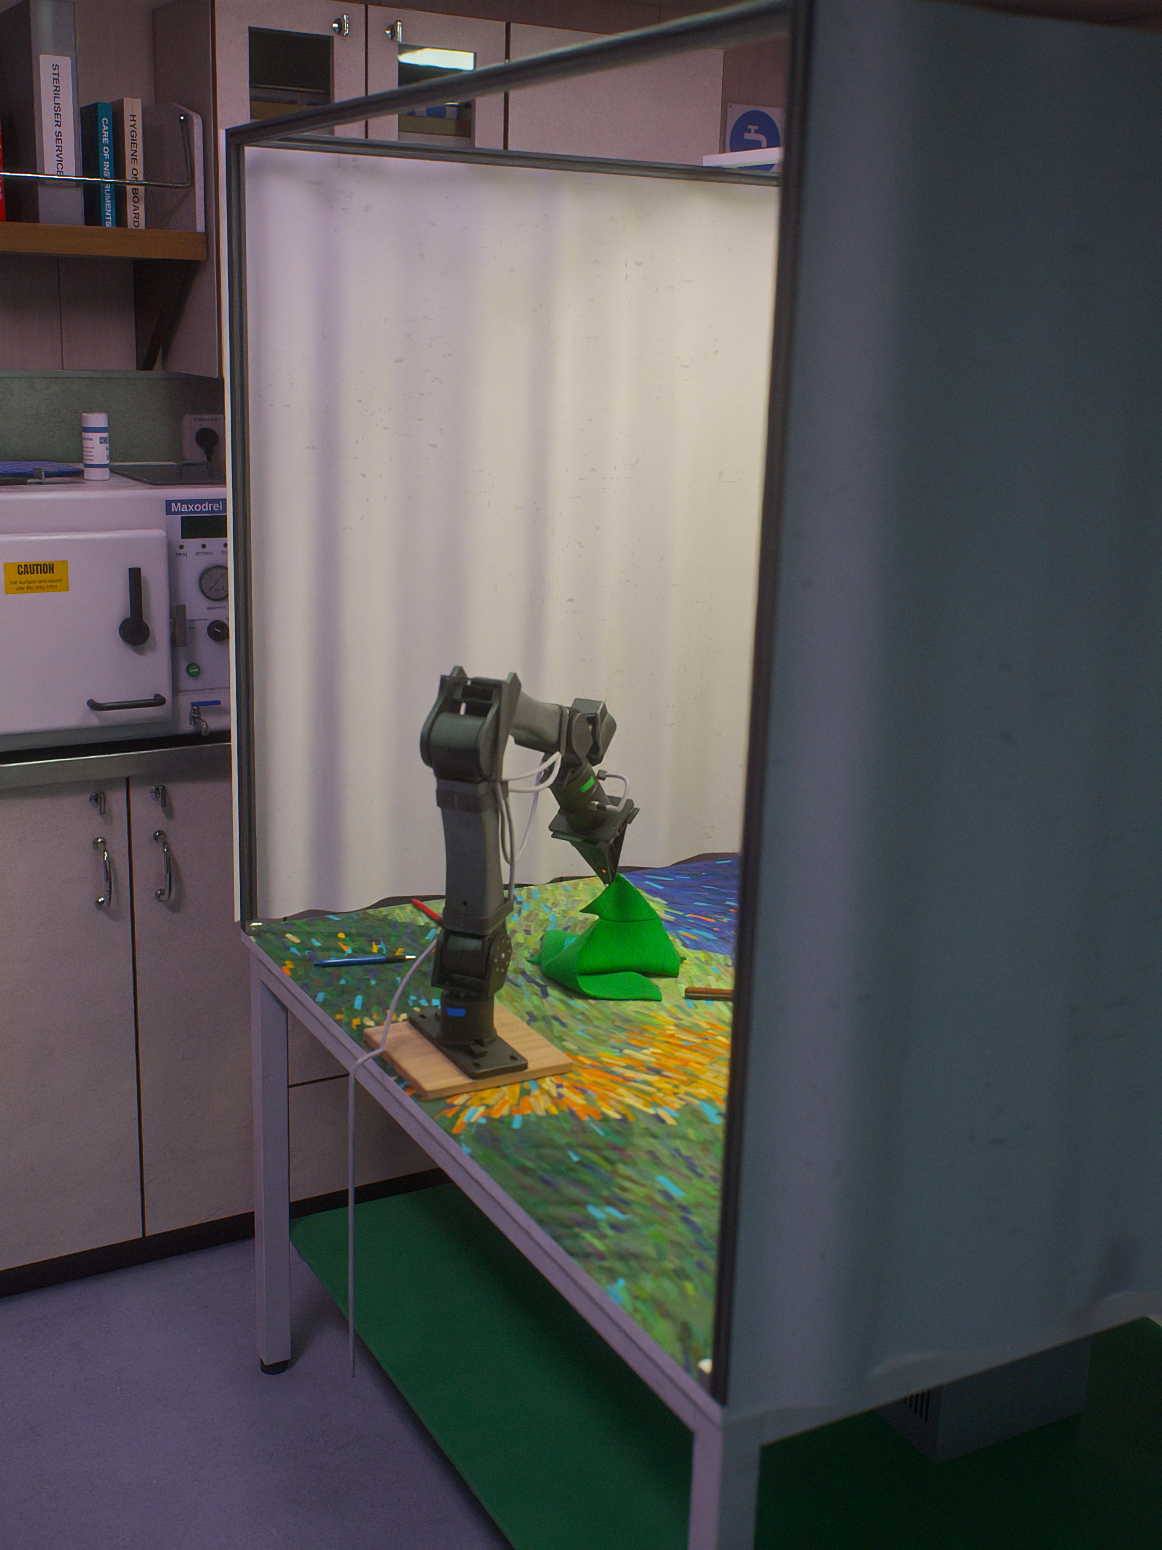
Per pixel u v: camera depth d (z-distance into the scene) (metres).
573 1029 2.176
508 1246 2.576
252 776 2.422
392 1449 2.476
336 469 2.408
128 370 3.091
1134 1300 1.679
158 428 3.139
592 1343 2.341
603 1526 1.989
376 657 2.517
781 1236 1.395
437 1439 2.142
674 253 2.584
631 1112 1.955
